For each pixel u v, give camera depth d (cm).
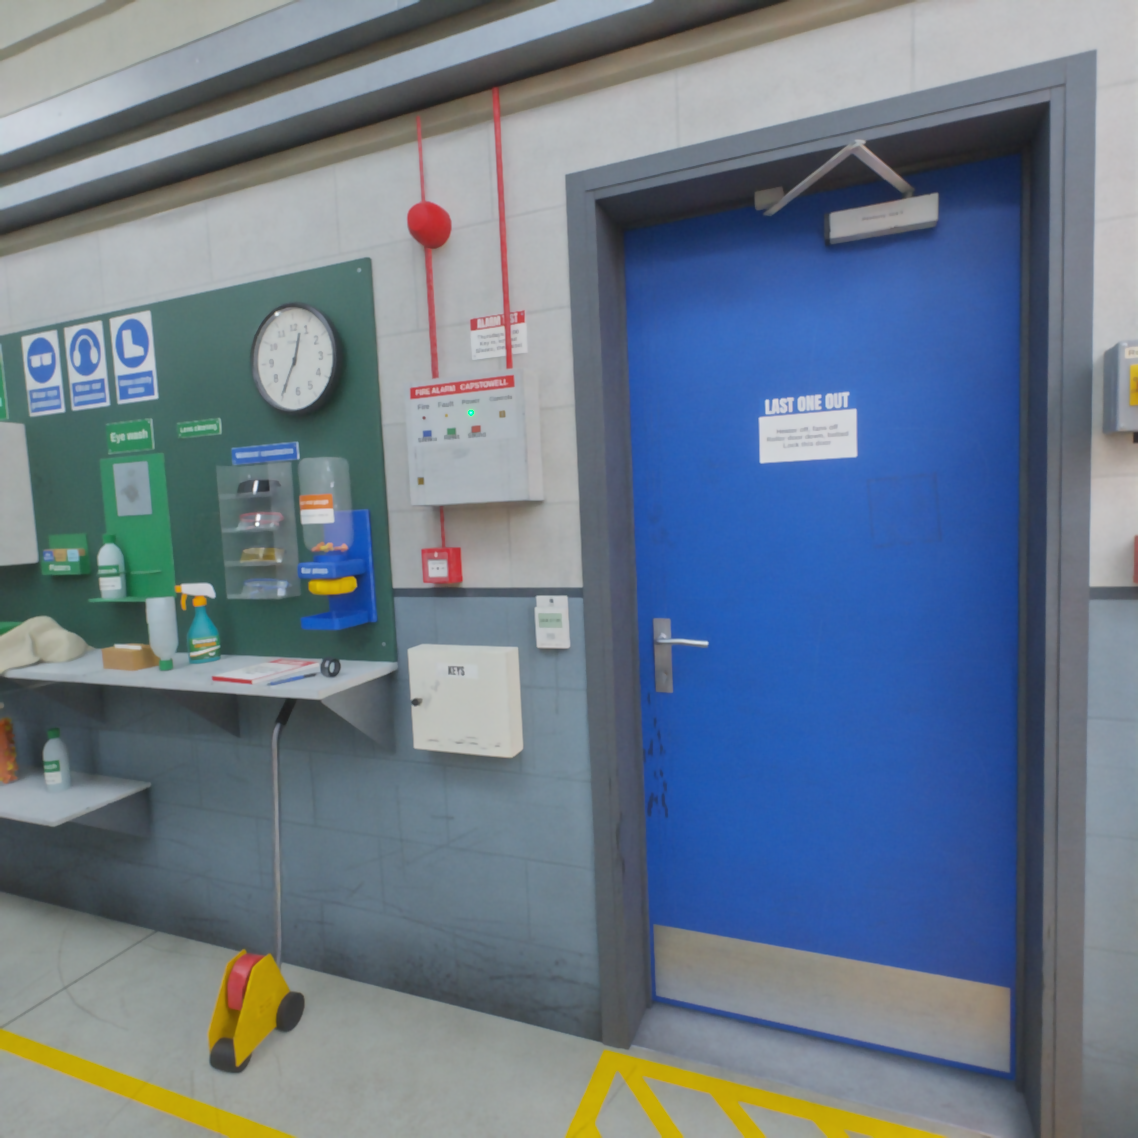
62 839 252.6
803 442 164.7
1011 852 156.5
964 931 161.5
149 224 210.6
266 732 211.8
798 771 172.0
